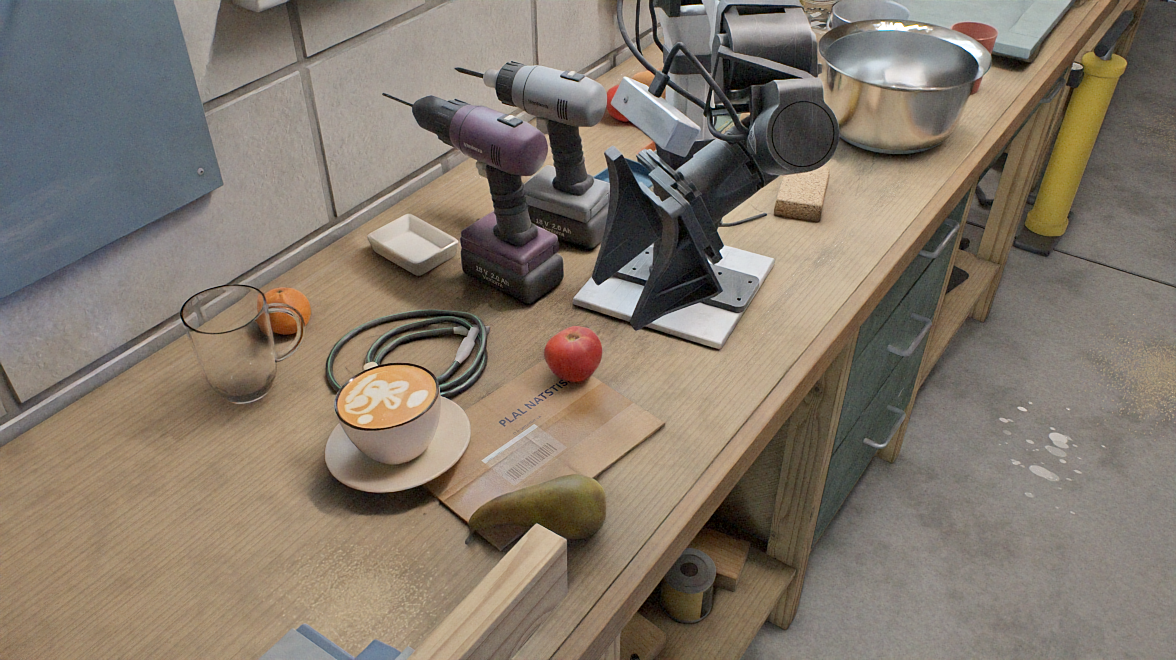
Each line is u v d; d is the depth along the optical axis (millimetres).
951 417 2355
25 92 930
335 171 1313
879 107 1457
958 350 2544
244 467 1030
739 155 815
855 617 1929
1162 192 3130
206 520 976
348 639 873
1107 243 2914
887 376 1802
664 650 1660
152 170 1068
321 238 1337
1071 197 2837
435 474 983
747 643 1672
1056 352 2538
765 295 1258
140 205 1072
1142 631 1911
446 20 1383
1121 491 2180
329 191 1322
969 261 2526
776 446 1713
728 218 1396
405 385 1009
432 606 899
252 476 1021
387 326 1209
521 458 1033
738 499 1846
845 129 1517
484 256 1241
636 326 842
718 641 1673
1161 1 4324
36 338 1048
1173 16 4197
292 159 1245
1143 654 1873
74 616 893
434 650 711
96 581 922
